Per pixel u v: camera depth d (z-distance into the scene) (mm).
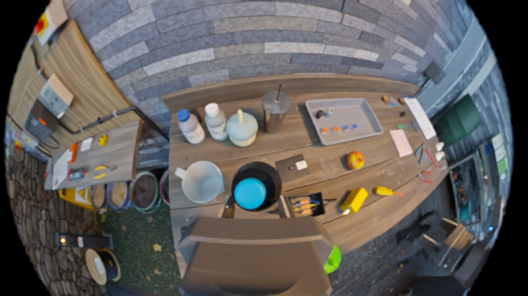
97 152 485
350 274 945
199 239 86
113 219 1046
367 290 833
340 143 496
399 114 586
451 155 1292
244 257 76
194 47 390
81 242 541
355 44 453
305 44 454
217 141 484
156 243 1019
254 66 515
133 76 394
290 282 58
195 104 517
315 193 393
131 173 462
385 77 636
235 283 58
